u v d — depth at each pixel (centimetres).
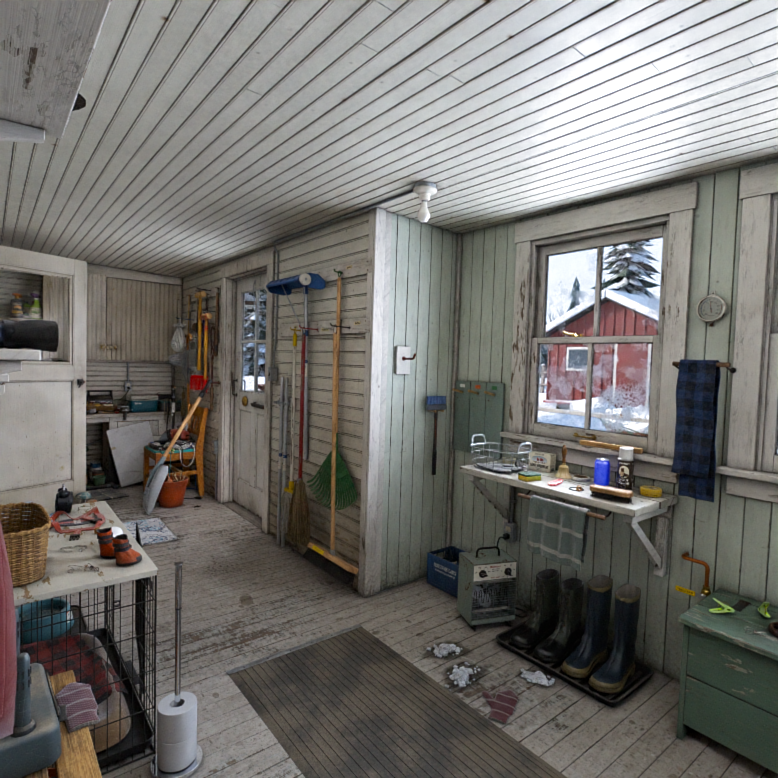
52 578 155.9
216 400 476.7
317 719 188.8
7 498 377.2
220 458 463.7
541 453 262.6
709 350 210.5
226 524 406.4
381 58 146.2
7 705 64.7
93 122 196.7
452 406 323.7
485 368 305.2
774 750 162.3
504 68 147.2
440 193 251.9
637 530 206.2
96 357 497.2
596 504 209.1
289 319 361.8
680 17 122.5
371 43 139.6
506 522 288.0
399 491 301.9
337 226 312.2
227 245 390.6
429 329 309.8
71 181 265.8
